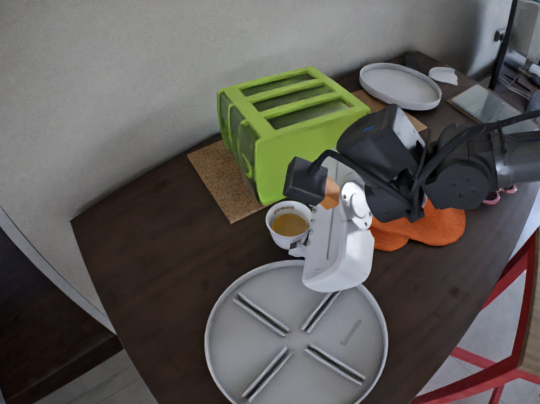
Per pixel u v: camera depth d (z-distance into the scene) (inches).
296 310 16.07
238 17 21.26
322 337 15.05
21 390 32.51
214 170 23.39
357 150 11.59
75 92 16.48
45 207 19.22
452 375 37.12
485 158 9.74
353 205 14.93
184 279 17.81
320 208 16.38
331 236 14.98
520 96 56.22
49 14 11.87
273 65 26.73
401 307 16.35
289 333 15.25
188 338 15.47
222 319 15.76
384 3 30.30
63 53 14.24
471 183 10.01
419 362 14.13
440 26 41.78
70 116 17.18
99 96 17.97
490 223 19.79
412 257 18.41
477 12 48.67
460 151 10.07
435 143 12.32
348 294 16.56
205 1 18.64
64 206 20.53
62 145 17.88
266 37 24.21
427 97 29.63
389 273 17.80
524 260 19.60
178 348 15.07
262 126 17.95
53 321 42.72
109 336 42.29
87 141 19.23
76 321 43.34
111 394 35.93
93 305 28.76
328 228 15.25
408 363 14.18
